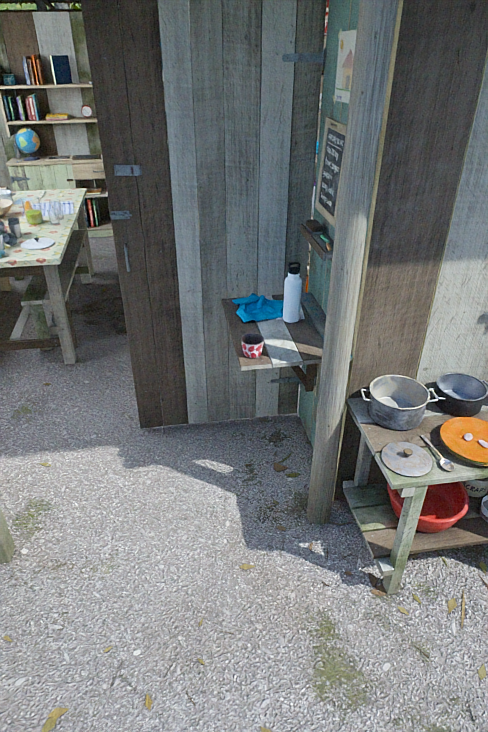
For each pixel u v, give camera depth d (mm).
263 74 2028
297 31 1966
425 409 2018
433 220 1737
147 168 2153
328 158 2017
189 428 2929
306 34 1976
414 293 1882
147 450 2776
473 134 1598
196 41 1934
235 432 2898
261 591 2070
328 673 1802
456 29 1433
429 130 1573
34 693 1752
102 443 2826
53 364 3506
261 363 1961
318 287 2378
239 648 1878
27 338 3808
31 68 4888
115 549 2243
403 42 1431
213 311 2564
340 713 1695
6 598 2049
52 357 3582
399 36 1421
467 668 1813
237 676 1796
